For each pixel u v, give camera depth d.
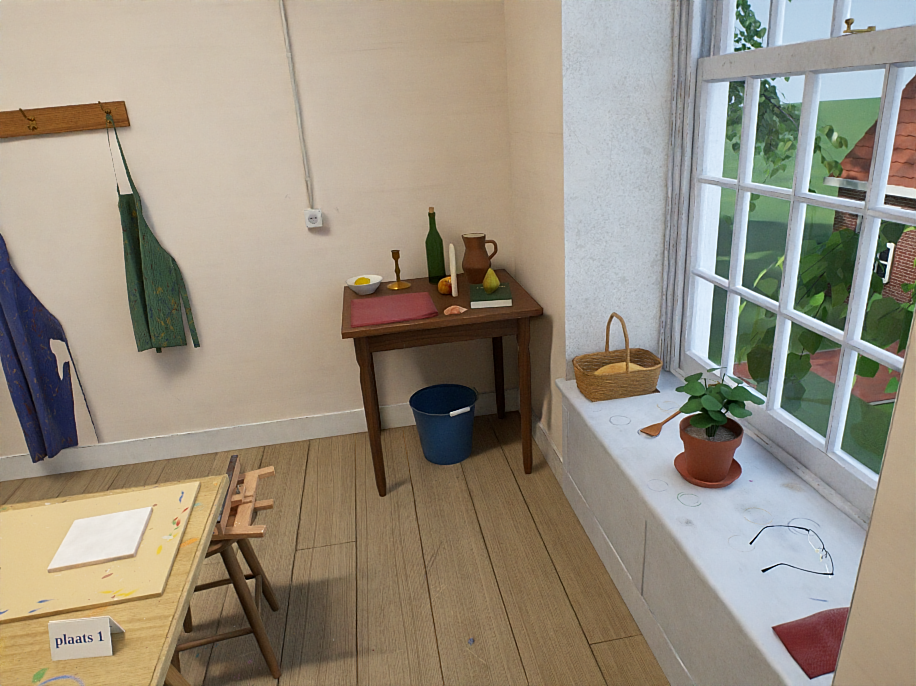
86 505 1.109
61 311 2.458
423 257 2.620
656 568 1.527
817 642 1.050
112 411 2.639
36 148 2.238
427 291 2.436
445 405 2.678
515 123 2.383
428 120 2.427
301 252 2.530
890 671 0.806
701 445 1.466
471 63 2.378
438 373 2.822
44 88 2.175
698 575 1.263
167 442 2.713
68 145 2.252
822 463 1.463
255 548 2.120
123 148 2.287
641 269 2.039
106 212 2.356
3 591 0.907
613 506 1.786
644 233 1.995
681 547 1.327
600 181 1.911
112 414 2.644
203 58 2.225
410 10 2.278
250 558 1.714
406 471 2.512
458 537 2.101
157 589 0.891
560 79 1.810
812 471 1.503
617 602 1.776
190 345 2.593
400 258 2.605
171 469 2.655
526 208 2.383
